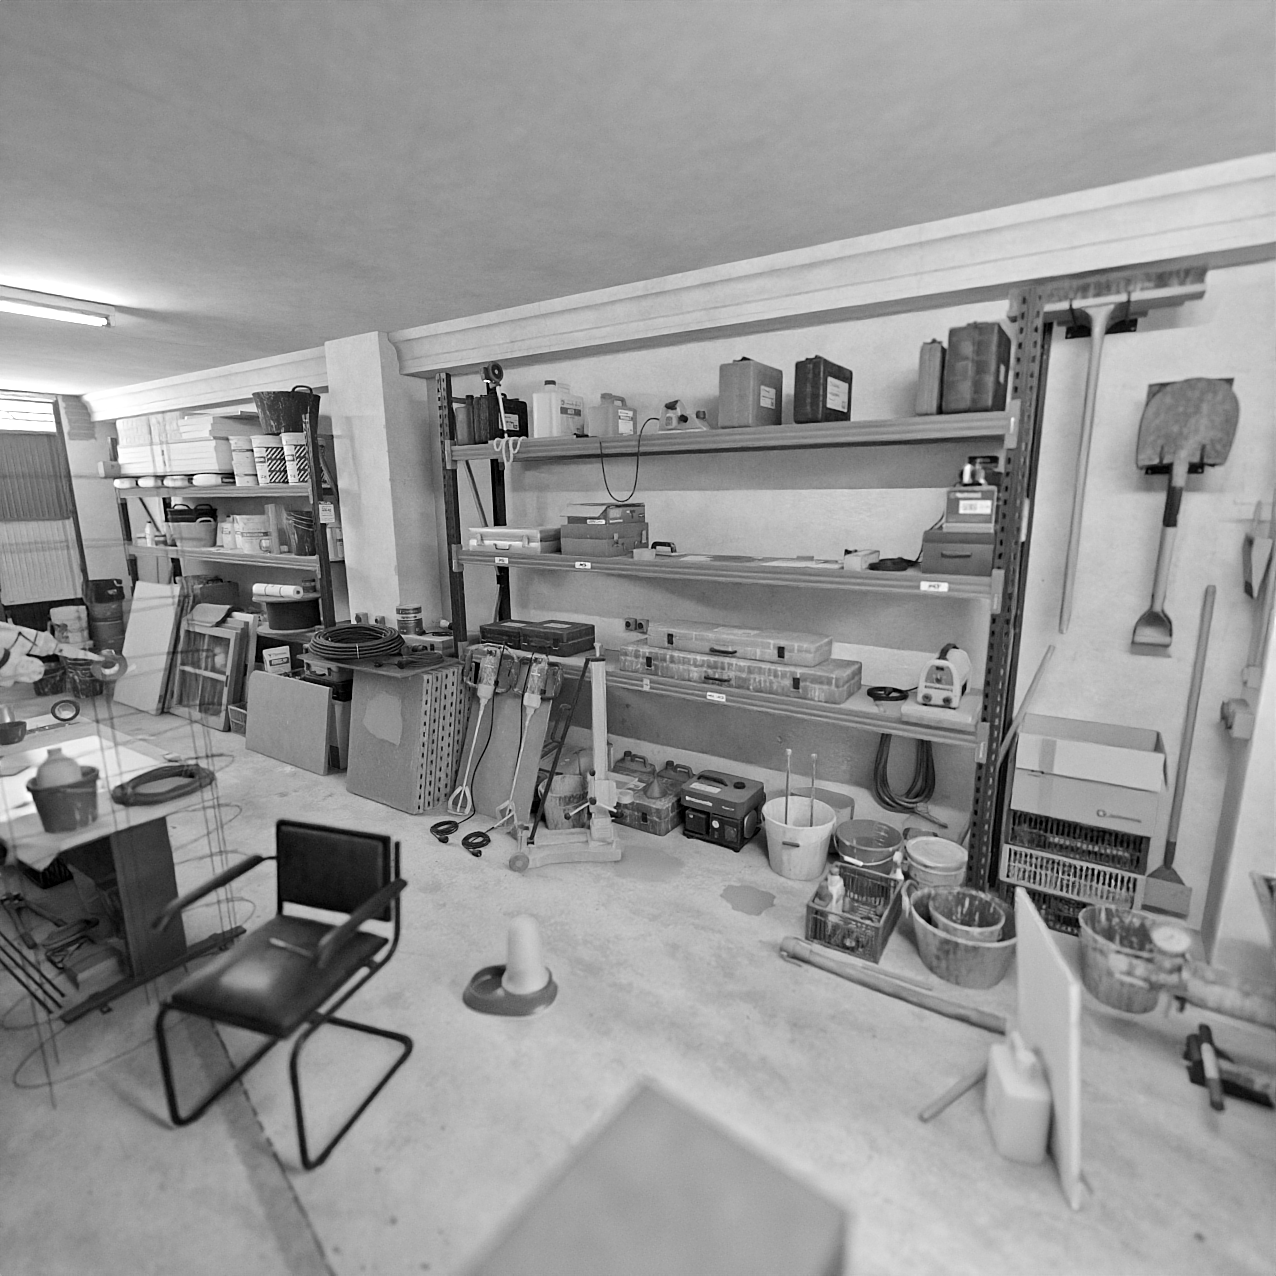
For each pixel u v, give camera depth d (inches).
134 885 104.14
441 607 206.85
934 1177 75.57
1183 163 91.10
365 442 190.34
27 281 135.63
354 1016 99.76
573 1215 31.56
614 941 115.77
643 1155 34.38
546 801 150.97
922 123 80.41
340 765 189.04
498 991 100.85
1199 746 112.69
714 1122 36.16
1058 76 71.48
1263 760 97.13
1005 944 100.31
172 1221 71.83
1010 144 85.56
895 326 126.37
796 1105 84.58
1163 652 113.12
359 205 101.58
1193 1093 85.66
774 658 132.13
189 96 73.40
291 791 175.66
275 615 212.71
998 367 104.10
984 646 127.59
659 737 171.49
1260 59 68.98
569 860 140.26
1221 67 70.24
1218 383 90.76
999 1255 67.83
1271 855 98.49
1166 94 74.98
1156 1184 74.56
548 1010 100.51
